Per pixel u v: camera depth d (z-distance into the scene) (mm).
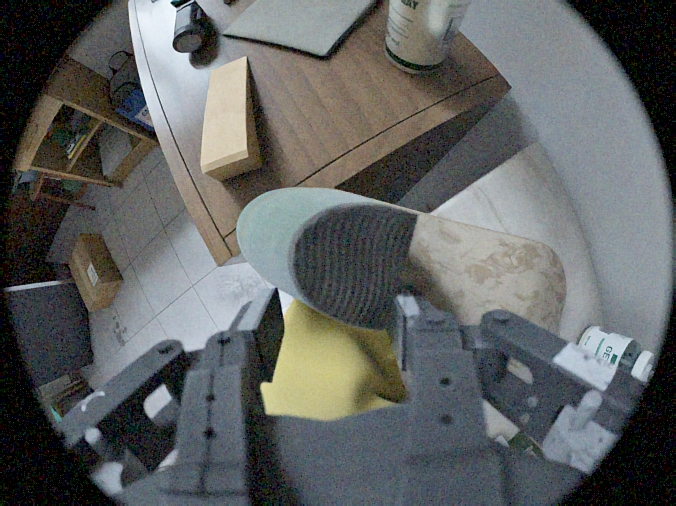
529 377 191
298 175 179
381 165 196
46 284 724
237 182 182
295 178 180
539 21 92
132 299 1073
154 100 188
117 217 1069
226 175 176
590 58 75
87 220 1092
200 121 183
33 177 533
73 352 913
